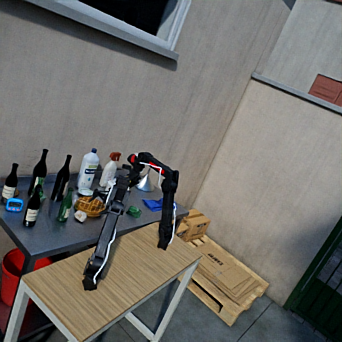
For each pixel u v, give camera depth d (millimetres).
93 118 2092
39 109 1775
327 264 4796
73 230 1715
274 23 3197
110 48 1917
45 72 1693
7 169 1815
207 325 2709
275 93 3269
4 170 1804
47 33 1598
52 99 1803
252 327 2902
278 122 3267
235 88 3275
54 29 1614
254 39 3070
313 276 3152
